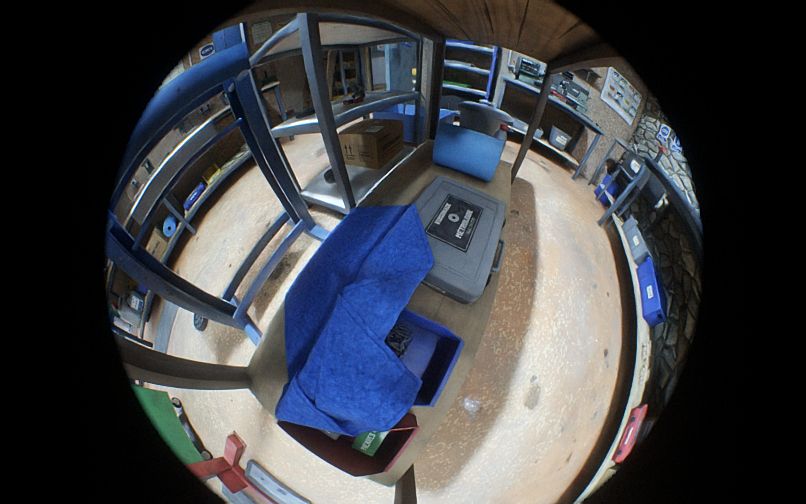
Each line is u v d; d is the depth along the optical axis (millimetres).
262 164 423
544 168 1211
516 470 210
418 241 394
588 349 441
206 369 156
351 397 200
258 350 327
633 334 367
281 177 451
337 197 716
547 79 256
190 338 417
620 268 649
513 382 444
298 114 407
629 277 600
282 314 385
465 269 362
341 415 207
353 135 672
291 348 340
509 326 553
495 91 1250
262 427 307
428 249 383
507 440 317
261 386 276
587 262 683
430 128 807
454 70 1222
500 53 729
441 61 426
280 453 254
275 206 893
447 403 290
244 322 477
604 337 444
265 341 343
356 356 243
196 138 107
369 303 283
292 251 720
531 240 750
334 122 363
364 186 748
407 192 603
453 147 549
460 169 630
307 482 189
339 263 458
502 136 572
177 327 413
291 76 1130
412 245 387
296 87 1353
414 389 239
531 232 777
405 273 338
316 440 182
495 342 528
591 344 449
